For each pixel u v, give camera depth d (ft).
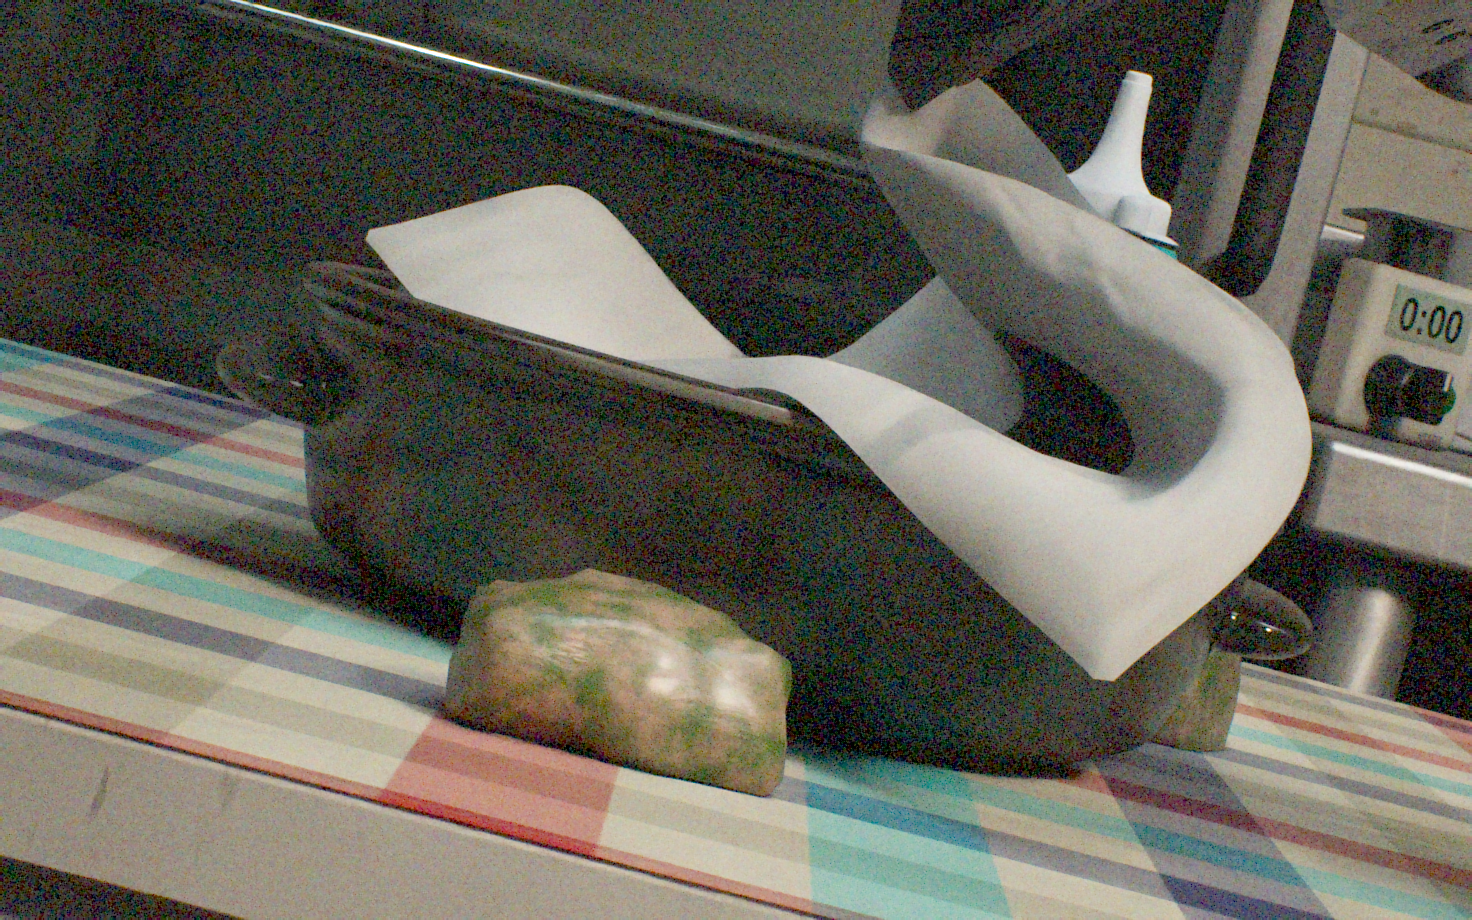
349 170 7.237
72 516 3.205
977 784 3.007
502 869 2.253
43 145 6.180
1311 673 5.293
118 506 3.359
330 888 2.254
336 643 2.859
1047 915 2.464
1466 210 7.687
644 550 2.904
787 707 2.955
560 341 2.914
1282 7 5.063
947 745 3.011
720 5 5.676
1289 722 4.182
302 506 3.754
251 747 2.316
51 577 2.815
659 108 5.271
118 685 2.415
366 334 3.048
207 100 7.234
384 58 5.909
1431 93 7.676
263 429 4.486
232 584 3.039
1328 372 5.985
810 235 7.232
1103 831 2.927
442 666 2.884
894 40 3.136
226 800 2.252
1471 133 7.679
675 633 2.639
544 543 2.932
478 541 2.963
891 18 5.688
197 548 3.210
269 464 4.087
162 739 2.263
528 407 2.925
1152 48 7.206
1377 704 4.707
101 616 2.687
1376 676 5.275
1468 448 6.581
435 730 2.567
